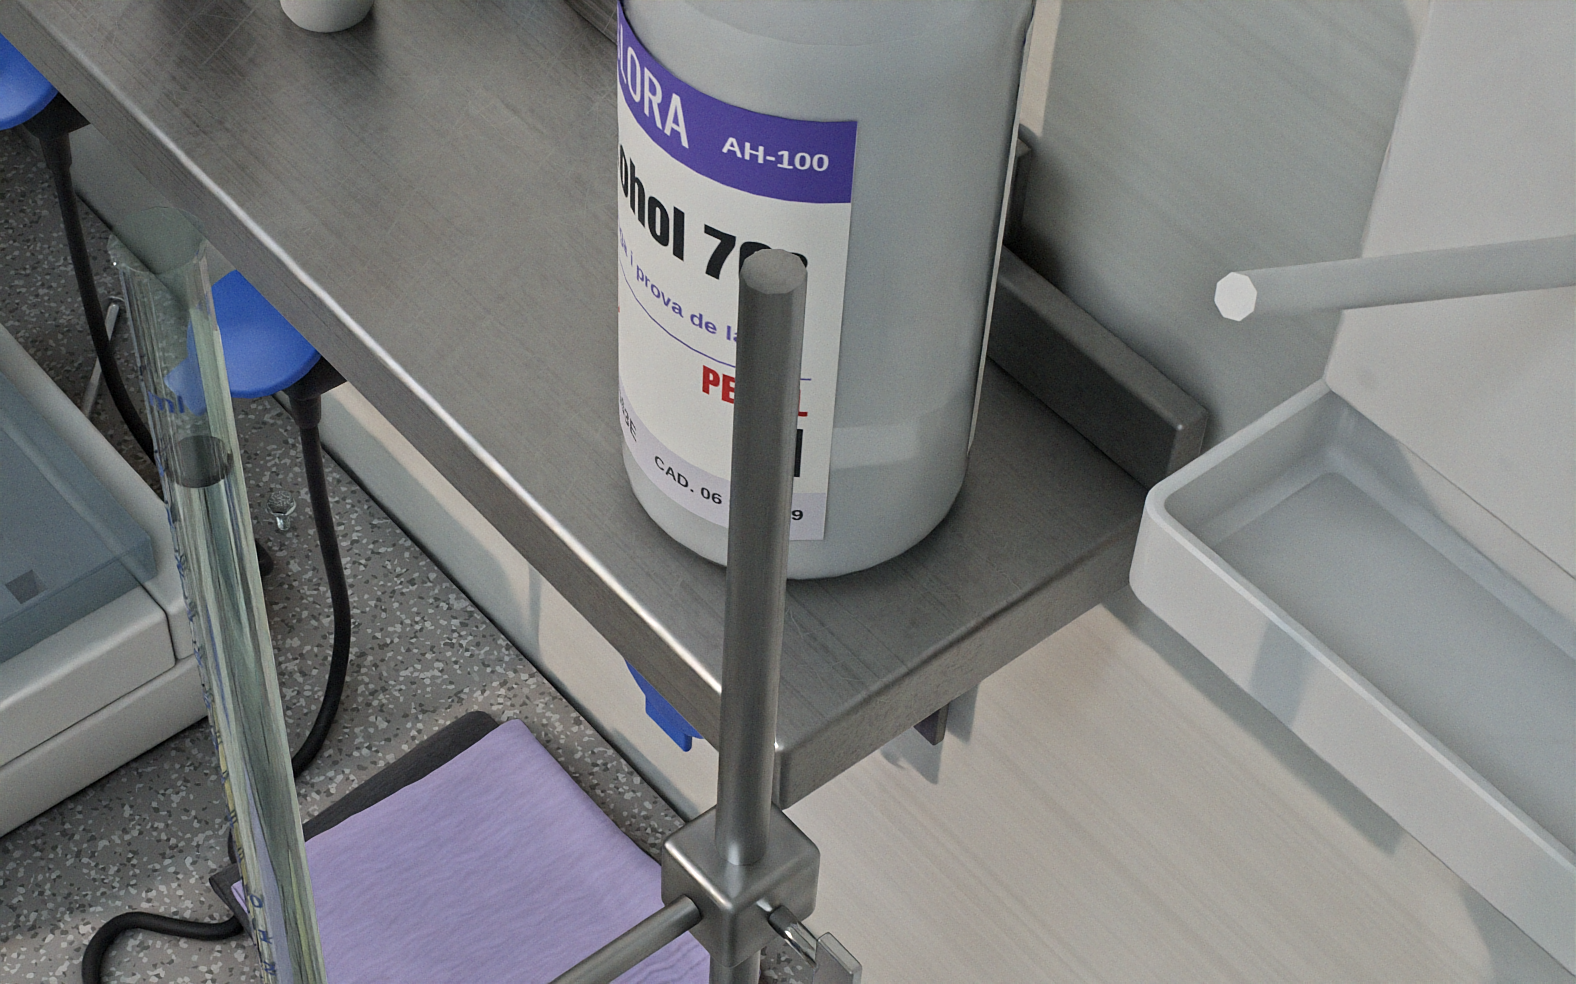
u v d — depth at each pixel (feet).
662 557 2.396
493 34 2.796
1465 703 2.108
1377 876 2.573
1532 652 2.135
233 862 3.757
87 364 4.324
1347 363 2.148
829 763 2.335
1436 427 2.102
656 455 2.324
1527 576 2.146
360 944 3.637
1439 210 1.984
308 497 4.156
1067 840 3.011
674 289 2.153
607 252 2.613
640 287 2.201
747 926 2.164
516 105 2.734
